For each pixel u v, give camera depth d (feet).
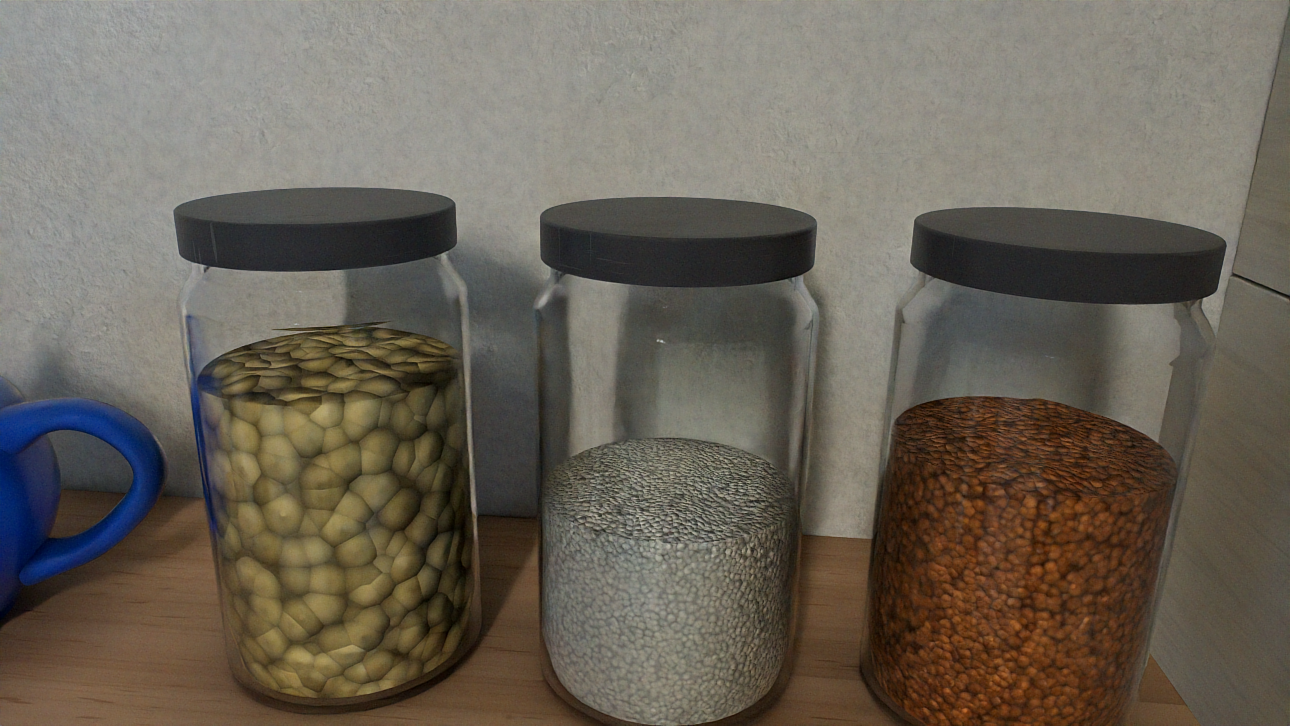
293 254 0.896
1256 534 1.212
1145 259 0.818
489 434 1.506
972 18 1.246
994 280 0.866
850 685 1.128
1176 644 1.407
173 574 1.344
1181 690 1.386
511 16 1.303
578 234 0.888
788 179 1.334
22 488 1.155
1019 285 0.852
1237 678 1.240
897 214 1.334
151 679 1.116
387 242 0.931
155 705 1.071
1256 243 1.247
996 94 1.272
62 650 1.167
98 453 1.589
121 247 1.468
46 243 1.478
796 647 1.200
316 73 1.354
